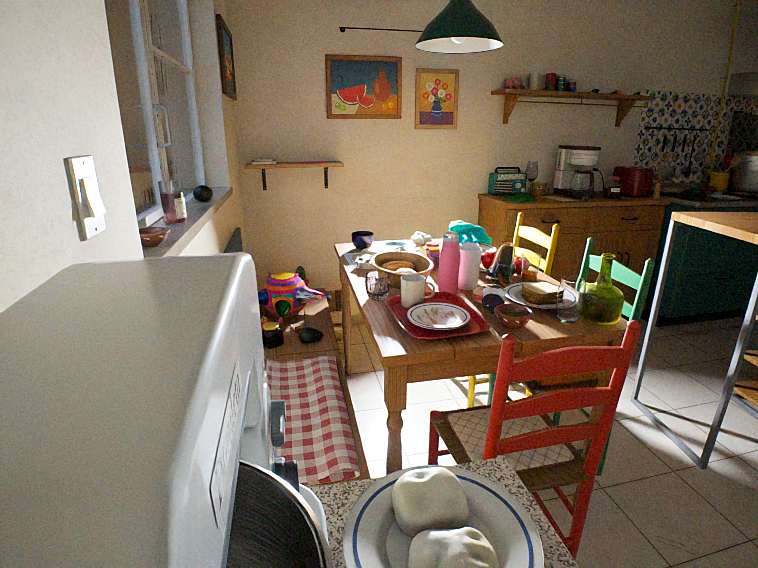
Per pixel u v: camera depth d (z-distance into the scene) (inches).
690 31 112.87
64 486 4.38
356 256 75.85
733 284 114.87
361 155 105.94
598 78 111.92
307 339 69.68
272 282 78.27
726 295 115.60
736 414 79.65
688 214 69.94
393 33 98.42
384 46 98.95
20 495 4.24
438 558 14.91
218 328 8.13
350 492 19.72
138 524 4.10
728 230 60.94
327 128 102.27
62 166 21.21
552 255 76.89
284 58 95.49
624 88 114.31
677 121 120.71
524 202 101.36
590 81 111.74
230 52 90.15
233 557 11.94
